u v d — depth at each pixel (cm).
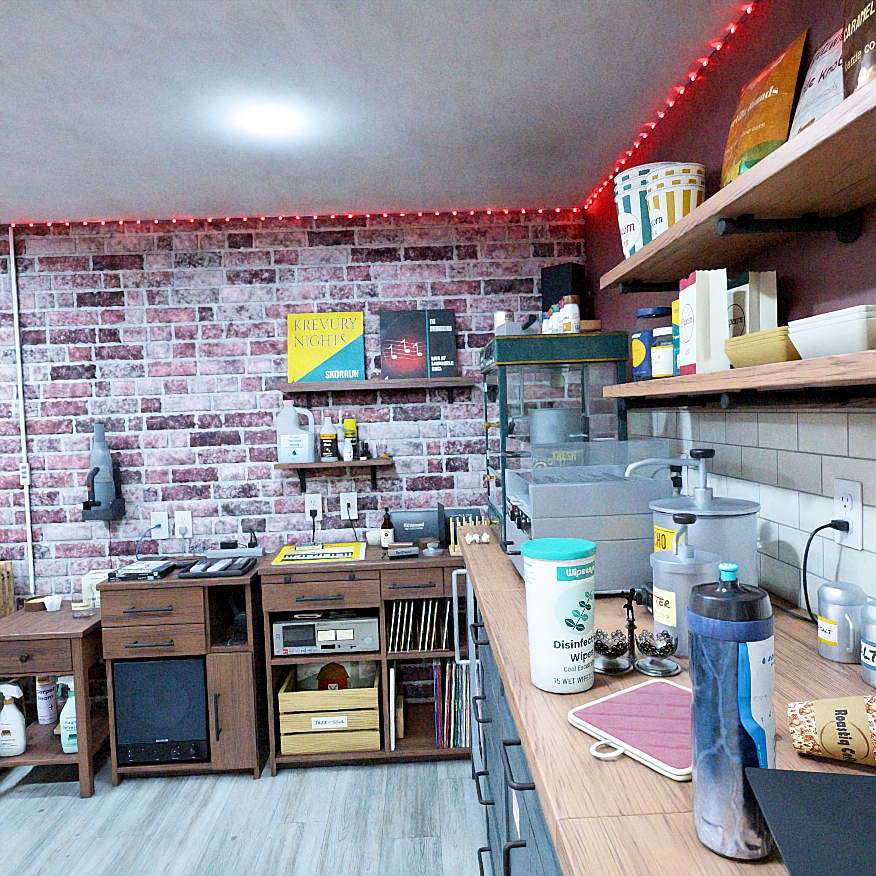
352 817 220.7
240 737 243.5
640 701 89.7
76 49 150.2
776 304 131.4
